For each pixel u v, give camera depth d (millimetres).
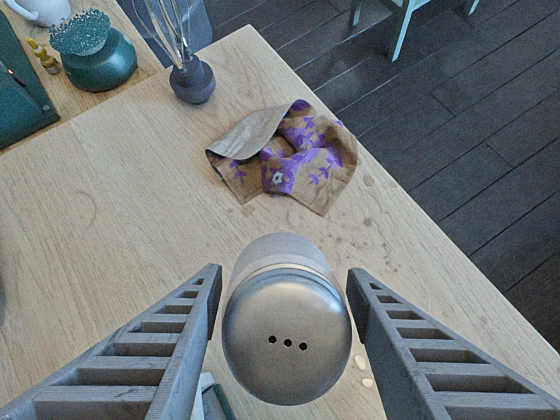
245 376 98
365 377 367
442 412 62
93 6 690
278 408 362
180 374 70
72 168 491
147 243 441
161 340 79
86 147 503
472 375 72
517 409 65
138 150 495
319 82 1533
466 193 1291
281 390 97
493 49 1536
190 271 423
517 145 1351
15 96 519
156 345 78
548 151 1334
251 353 98
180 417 71
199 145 492
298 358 98
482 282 396
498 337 374
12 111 533
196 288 103
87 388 64
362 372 369
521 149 1344
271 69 536
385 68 1538
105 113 524
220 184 466
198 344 87
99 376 70
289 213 443
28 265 440
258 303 98
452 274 402
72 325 408
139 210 459
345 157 462
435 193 1299
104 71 577
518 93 1441
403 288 399
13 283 432
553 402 66
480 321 381
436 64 1527
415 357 81
